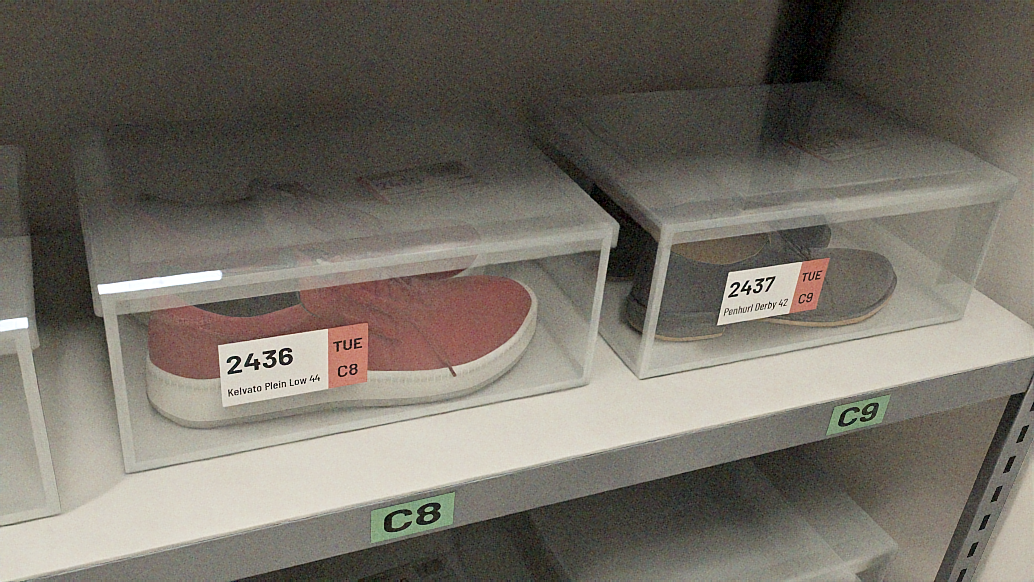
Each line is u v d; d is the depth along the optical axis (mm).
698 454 792
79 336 811
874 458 1229
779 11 1184
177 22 920
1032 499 1024
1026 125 973
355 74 1012
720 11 1150
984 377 900
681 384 827
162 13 911
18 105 901
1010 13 973
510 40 1063
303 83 996
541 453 736
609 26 1102
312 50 983
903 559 1206
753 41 1190
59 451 693
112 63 915
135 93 936
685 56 1162
